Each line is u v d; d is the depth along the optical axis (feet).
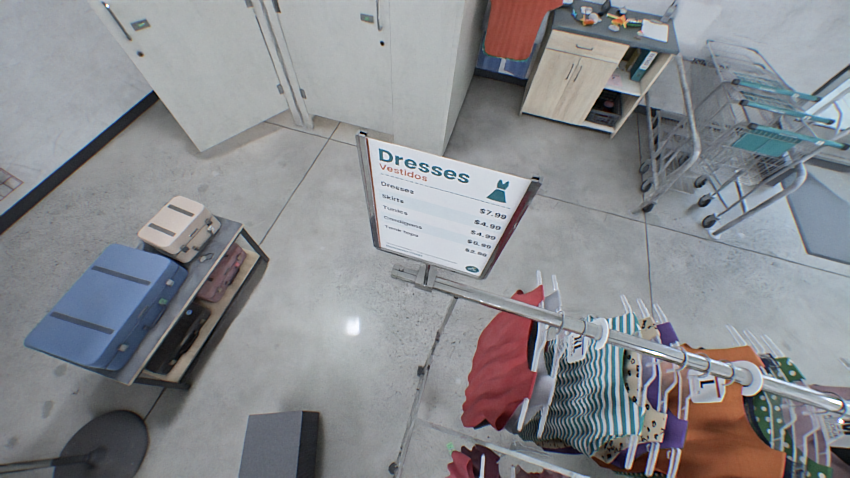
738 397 2.569
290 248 8.099
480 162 9.984
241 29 7.520
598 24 8.730
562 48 8.981
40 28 7.508
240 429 6.094
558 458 6.144
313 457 5.725
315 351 6.882
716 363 2.046
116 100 9.432
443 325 2.901
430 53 7.065
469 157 10.067
